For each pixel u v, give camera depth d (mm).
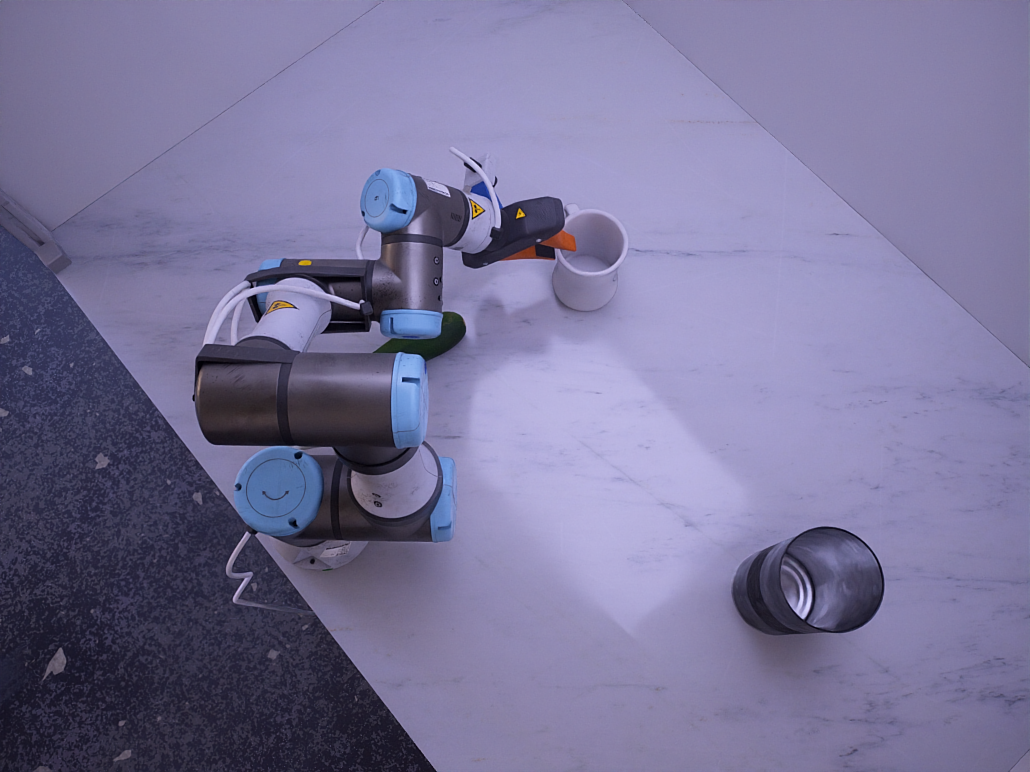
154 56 1054
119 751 1695
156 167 1183
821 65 1023
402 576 1017
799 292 1117
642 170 1173
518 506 1039
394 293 823
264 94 1216
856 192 1125
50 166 1072
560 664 985
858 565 864
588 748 959
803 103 1092
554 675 982
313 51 1236
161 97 1111
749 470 1049
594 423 1069
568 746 960
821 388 1079
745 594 945
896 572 1011
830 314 1108
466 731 965
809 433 1062
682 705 971
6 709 1721
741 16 1077
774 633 962
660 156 1179
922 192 1029
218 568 1798
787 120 1139
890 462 1050
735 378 1084
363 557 1024
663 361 1092
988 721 962
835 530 835
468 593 1010
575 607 1004
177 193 1171
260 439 651
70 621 1770
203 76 1133
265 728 1704
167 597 1781
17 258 2014
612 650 989
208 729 1705
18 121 992
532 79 1218
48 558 1808
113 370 1930
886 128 1007
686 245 1139
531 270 1131
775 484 1044
